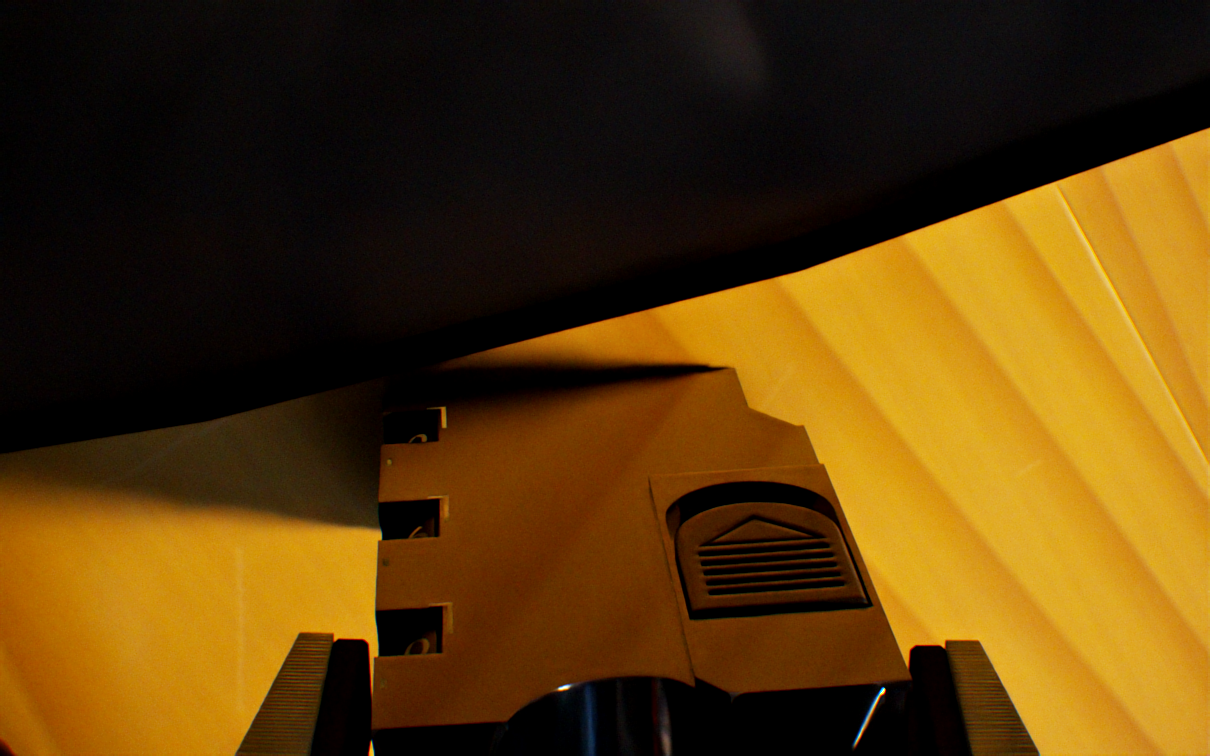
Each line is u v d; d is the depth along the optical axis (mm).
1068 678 181
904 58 93
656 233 94
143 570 171
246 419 168
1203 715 183
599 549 141
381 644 135
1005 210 167
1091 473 175
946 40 93
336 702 126
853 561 137
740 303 168
